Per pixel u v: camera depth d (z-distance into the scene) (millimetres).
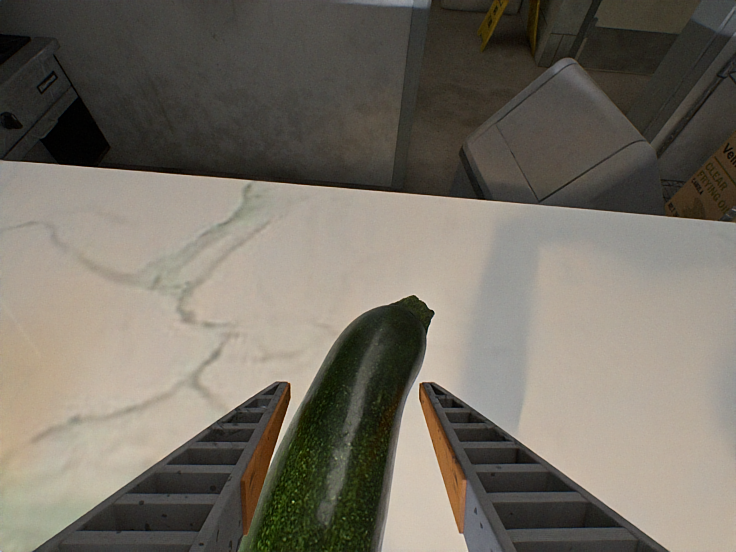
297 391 342
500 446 94
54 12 1278
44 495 290
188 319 377
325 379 128
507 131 874
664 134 1453
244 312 384
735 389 357
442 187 1807
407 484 303
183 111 1556
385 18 1212
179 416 326
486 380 353
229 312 383
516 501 74
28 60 1193
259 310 386
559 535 65
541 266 429
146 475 80
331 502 105
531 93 856
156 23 1282
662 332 388
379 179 1766
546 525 74
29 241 424
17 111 1214
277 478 113
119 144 1726
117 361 351
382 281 411
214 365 352
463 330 381
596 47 2349
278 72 1388
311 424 118
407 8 1183
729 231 470
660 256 444
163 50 1356
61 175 483
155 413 327
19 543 273
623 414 340
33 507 285
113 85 1486
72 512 284
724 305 409
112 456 307
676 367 367
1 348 354
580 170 720
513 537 65
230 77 1419
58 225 438
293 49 1316
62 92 1377
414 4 1165
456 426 104
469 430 103
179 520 73
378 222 457
